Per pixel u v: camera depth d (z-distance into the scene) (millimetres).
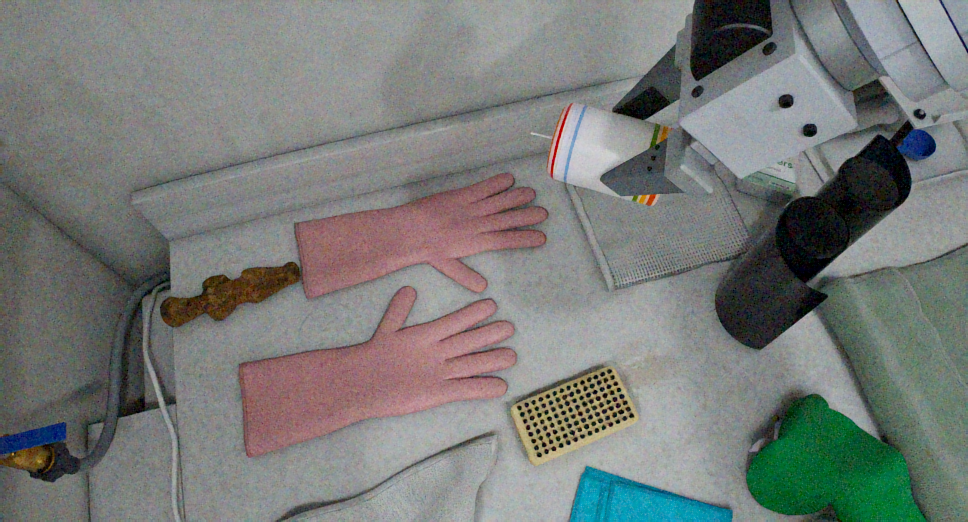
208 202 641
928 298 642
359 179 684
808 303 497
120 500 551
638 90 330
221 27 468
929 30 177
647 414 595
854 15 190
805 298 493
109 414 568
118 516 544
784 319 540
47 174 546
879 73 219
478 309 632
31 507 463
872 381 581
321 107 587
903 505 523
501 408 597
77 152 535
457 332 626
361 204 707
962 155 746
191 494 556
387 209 690
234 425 588
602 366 618
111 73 470
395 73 575
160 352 679
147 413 591
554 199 711
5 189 534
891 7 181
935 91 205
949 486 518
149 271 756
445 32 546
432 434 585
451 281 661
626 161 307
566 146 324
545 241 677
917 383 591
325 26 500
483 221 685
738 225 693
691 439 584
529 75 631
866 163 535
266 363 606
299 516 527
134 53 461
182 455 573
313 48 518
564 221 697
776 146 251
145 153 567
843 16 205
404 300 637
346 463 572
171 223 654
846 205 527
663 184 286
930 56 184
